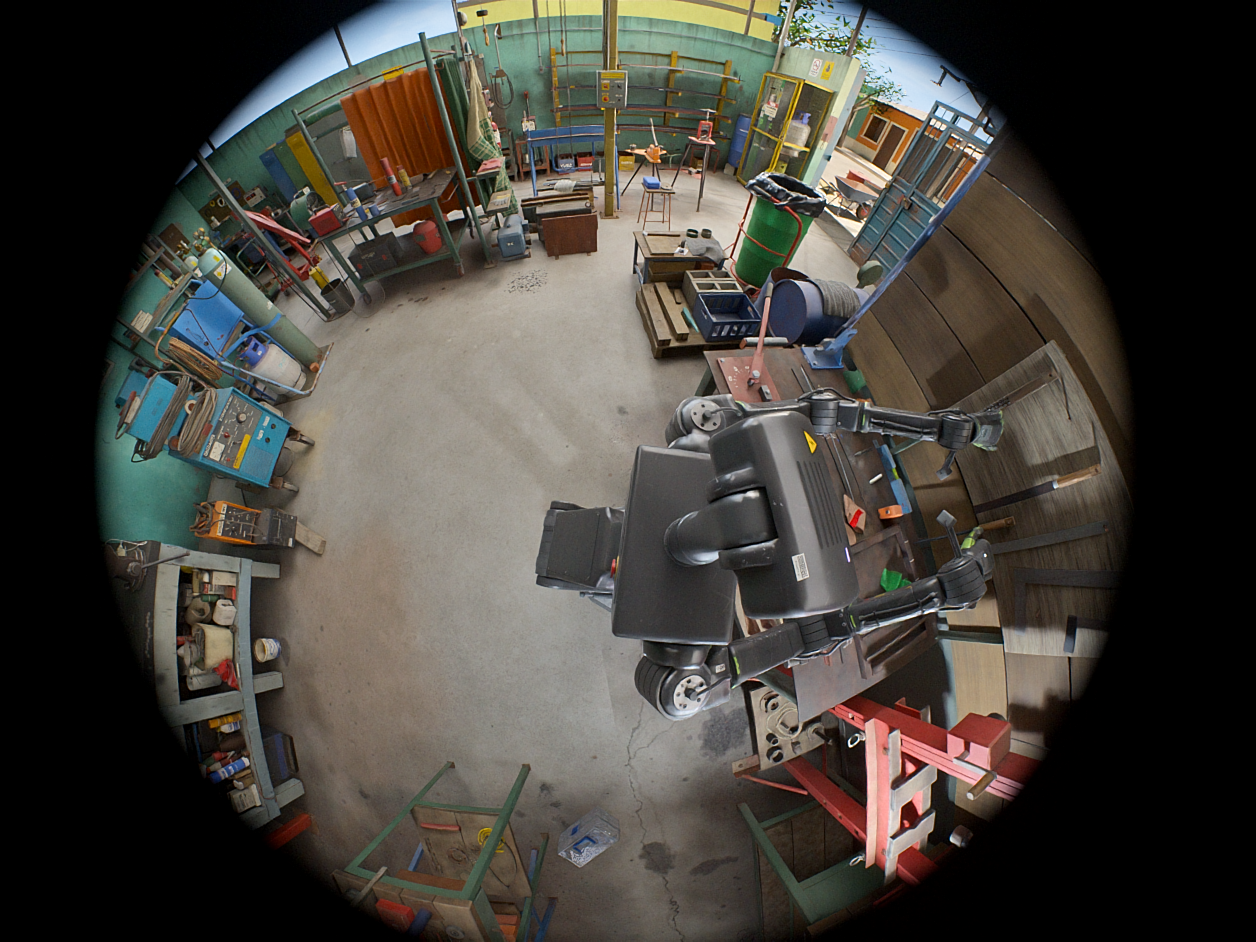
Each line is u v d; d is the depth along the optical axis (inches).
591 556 27.92
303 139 65.39
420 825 25.45
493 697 49.23
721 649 15.34
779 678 30.04
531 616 56.15
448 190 87.80
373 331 85.48
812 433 9.32
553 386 76.25
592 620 56.32
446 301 89.82
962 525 23.54
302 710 41.17
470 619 55.15
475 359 79.59
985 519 19.39
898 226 81.17
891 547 29.75
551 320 85.36
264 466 51.50
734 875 31.16
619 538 25.08
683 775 43.56
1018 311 13.47
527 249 97.00
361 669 48.23
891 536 30.28
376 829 31.29
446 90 45.33
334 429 70.74
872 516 31.29
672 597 14.28
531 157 89.28
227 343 62.09
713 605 14.12
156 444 26.39
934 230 18.28
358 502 63.14
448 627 54.14
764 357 39.73
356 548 58.85
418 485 65.51
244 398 43.93
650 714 49.13
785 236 70.60
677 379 77.99
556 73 87.26
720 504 8.30
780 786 34.87
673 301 79.34
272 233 107.06
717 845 35.52
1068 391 9.81
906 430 17.39
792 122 87.76
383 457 67.90
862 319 34.91
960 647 21.56
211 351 44.82
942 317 22.65
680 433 19.57
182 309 32.91
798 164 111.03
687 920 25.18
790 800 39.21
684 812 39.76
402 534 60.96
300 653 47.06
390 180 61.53
